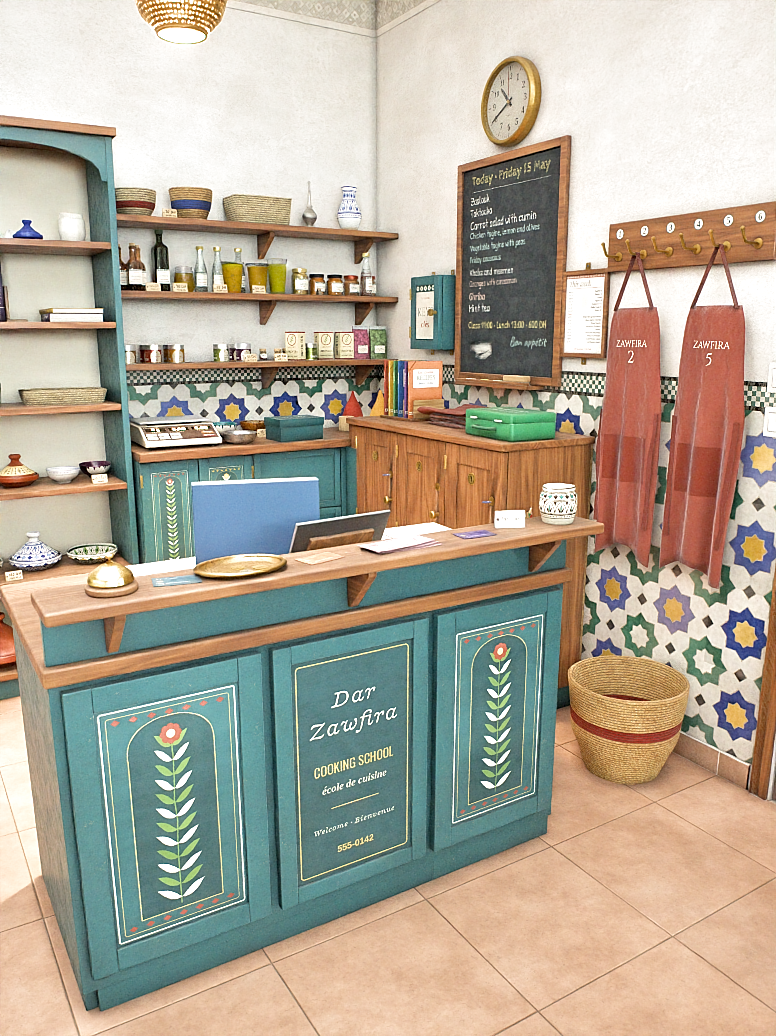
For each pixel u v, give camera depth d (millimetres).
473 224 3212
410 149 3535
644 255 2507
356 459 3456
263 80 3434
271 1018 1619
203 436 3221
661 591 2640
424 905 1950
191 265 3430
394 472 3200
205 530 2001
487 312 3204
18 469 3042
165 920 1644
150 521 3142
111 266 2962
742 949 1796
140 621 1508
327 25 3527
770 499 2268
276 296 3443
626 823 2278
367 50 3649
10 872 2060
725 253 2272
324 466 3498
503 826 2131
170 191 3219
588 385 2808
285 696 1685
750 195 2210
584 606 2952
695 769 2561
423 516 3072
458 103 3221
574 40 2672
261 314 3604
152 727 1551
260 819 1710
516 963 1765
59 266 3153
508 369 3138
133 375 3390
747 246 2211
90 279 3221
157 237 3264
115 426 3182
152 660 1516
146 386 3427
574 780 2504
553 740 2138
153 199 3147
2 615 3120
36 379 3189
